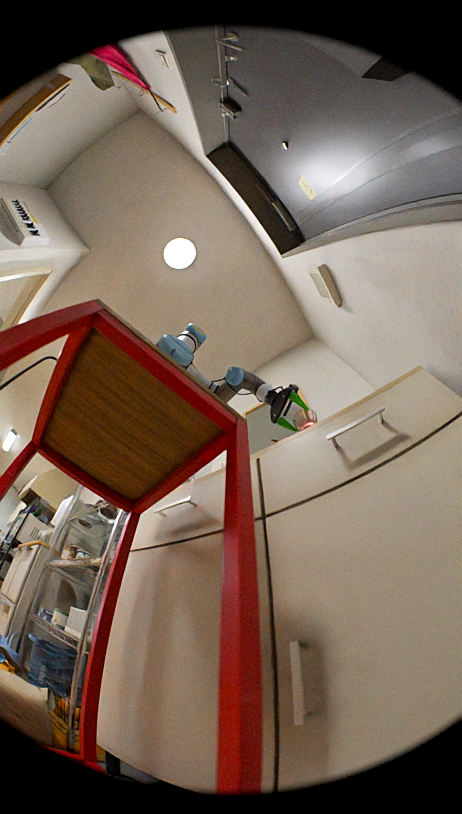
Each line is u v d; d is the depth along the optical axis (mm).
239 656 116
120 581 384
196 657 233
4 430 2454
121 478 510
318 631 201
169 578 401
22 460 385
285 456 506
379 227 312
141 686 193
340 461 408
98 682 169
